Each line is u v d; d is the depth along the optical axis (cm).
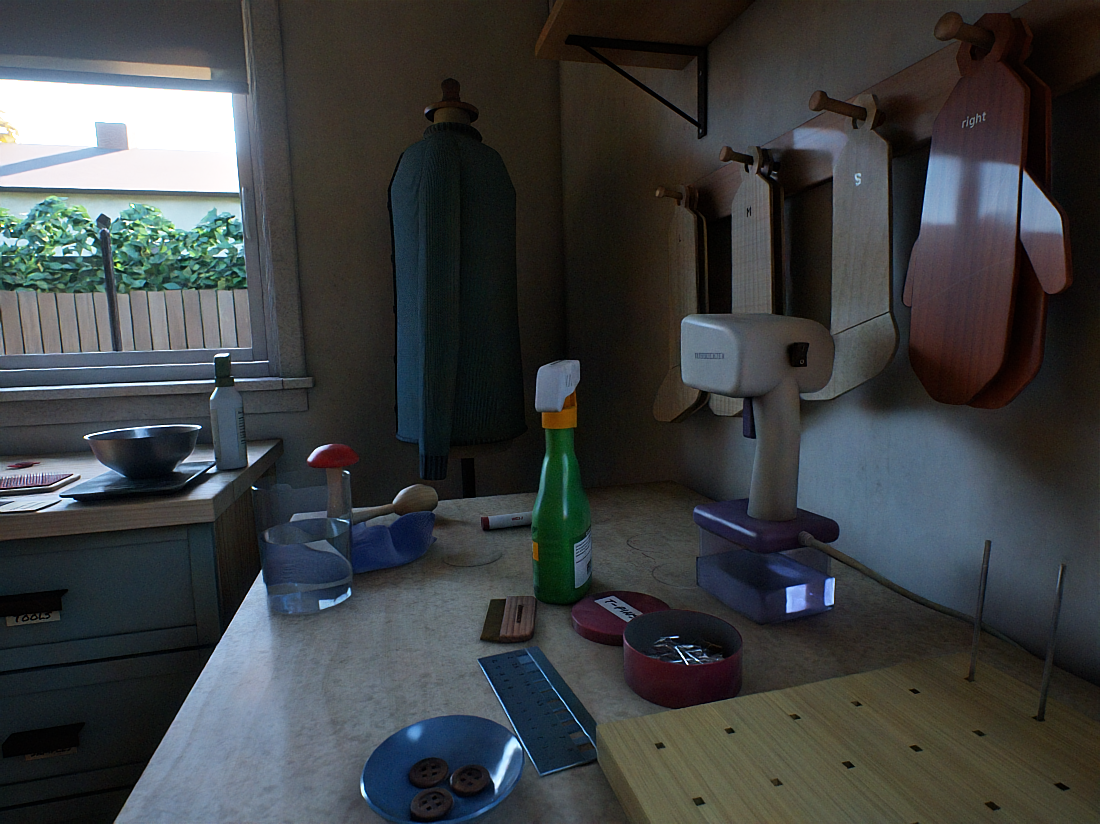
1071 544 44.7
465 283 114.1
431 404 107.3
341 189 153.3
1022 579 48.4
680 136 99.4
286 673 46.7
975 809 28.7
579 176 151.6
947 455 54.4
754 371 50.5
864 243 56.7
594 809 32.3
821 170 65.5
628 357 126.9
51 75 139.7
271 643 51.5
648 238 113.8
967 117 44.7
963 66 44.9
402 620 55.1
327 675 46.3
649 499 93.7
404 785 33.9
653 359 114.7
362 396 159.8
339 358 157.4
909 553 59.1
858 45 61.7
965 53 44.7
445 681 45.0
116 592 98.1
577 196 154.1
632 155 118.9
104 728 99.8
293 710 41.9
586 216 148.1
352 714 41.3
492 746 36.0
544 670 45.8
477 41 157.4
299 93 148.8
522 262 166.2
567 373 57.1
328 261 154.3
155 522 92.9
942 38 42.6
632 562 67.7
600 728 35.5
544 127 163.8
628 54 91.4
